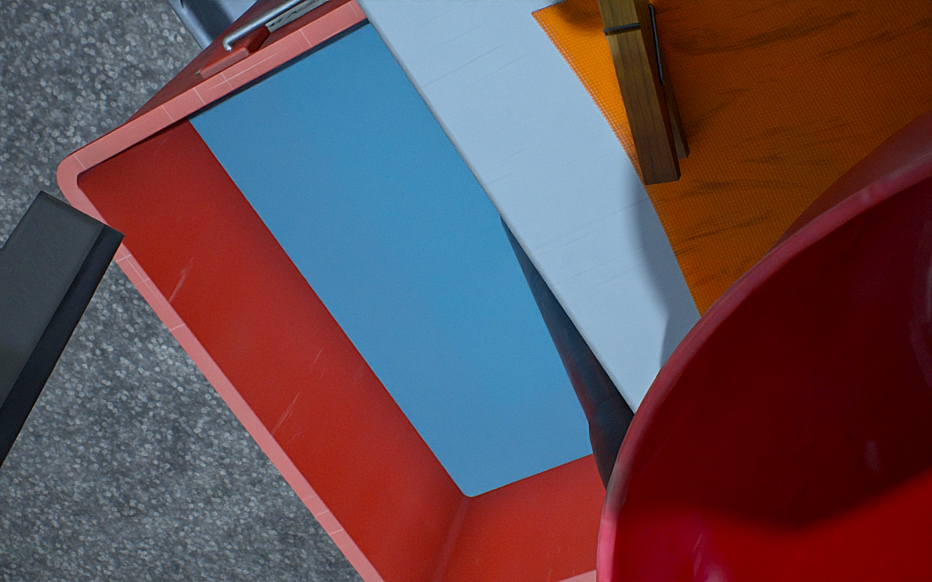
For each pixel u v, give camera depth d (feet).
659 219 1.744
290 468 3.071
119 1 5.393
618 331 1.834
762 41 1.616
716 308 1.189
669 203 1.731
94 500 6.593
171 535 6.590
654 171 1.642
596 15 1.643
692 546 1.500
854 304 1.651
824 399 1.660
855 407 1.695
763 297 1.462
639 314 1.816
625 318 1.823
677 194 1.723
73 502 6.626
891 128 1.632
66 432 6.438
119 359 6.182
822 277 1.577
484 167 1.768
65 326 0.367
